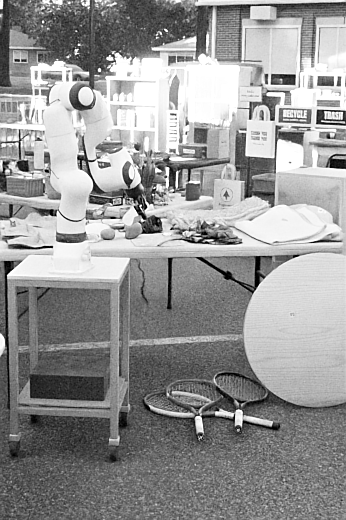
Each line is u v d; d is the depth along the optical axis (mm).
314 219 4250
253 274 6732
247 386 4332
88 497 3180
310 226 4151
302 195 5818
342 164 8085
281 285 3998
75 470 3392
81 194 3355
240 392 4134
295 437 3736
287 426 3851
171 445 3634
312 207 4397
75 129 8572
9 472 3365
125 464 3451
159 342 5007
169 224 4479
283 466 3459
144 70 11522
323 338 4051
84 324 5333
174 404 4046
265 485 3297
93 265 3500
